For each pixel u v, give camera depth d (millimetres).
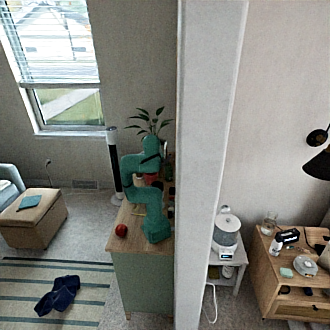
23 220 1735
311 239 1390
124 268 1126
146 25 1815
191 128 567
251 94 1207
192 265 884
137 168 838
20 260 1853
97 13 1795
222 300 1556
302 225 1710
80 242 2021
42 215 1838
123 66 2000
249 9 1006
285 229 1465
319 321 1321
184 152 606
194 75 497
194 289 981
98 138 2408
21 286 1656
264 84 1174
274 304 1261
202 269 894
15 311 1505
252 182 1523
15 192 2175
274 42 1068
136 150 2470
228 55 470
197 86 509
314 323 1366
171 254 1012
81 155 2558
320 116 1245
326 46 1064
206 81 502
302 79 1148
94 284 1661
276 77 1151
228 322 1435
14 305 1539
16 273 1749
